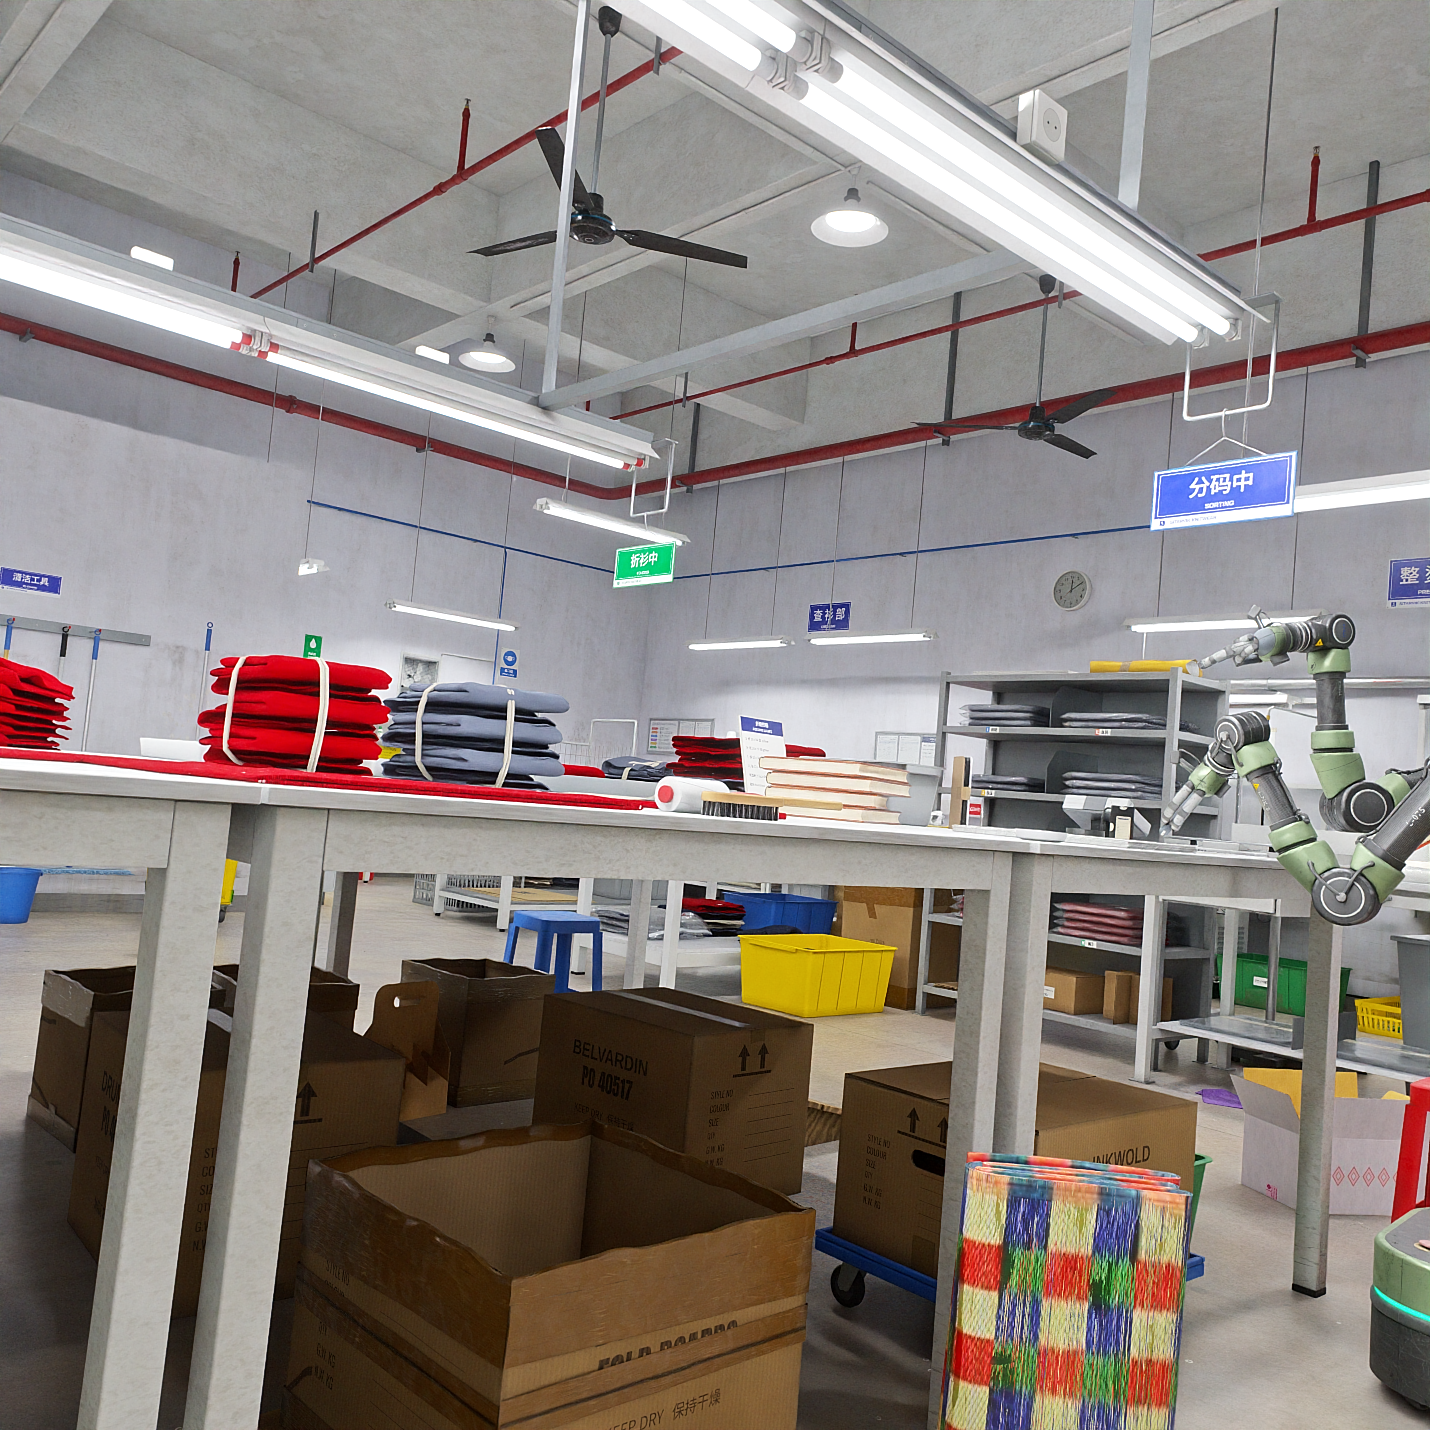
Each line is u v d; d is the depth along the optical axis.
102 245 9.401
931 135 1.899
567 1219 2.085
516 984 3.678
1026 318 9.071
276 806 1.184
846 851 1.706
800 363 10.601
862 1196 2.351
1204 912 5.427
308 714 2.699
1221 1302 2.597
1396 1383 2.167
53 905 6.917
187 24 6.979
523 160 8.111
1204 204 7.929
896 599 10.467
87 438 7.011
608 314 9.260
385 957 6.262
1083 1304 1.701
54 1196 2.618
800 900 7.089
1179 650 8.573
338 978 3.424
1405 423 7.673
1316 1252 2.682
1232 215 7.996
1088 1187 1.716
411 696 3.169
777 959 5.671
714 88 5.749
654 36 5.402
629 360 9.440
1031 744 6.152
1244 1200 3.350
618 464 3.958
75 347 9.112
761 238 8.912
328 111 7.741
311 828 1.202
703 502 12.438
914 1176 2.270
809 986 5.545
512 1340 1.419
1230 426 8.484
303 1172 2.222
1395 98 6.691
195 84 7.294
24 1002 4.498
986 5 5.637
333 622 10.613
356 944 6.632
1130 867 2.173
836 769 2.511
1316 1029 2.726
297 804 1.174
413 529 11.097
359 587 10.765
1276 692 7.696
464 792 1.337
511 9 6.558
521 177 8.339
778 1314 1.711
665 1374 1.571
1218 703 5.453
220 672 2.889
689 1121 2.786
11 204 9.008
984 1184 1.722
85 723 6.857
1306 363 7.353
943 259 8.996
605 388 3.450
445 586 11.313
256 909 1.191
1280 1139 3.382
